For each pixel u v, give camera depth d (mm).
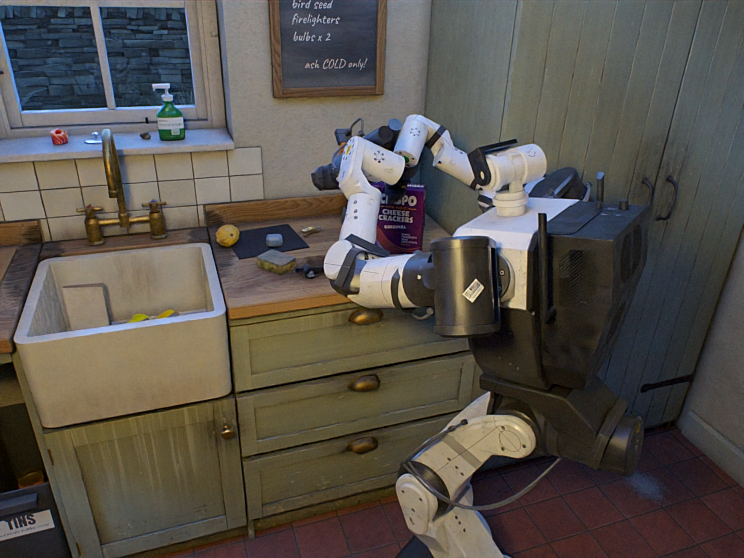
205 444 1677
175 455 1659
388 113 1983
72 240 1807
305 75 1828
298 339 1623
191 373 1511
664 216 1894
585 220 970
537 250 942
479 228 999
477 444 1196
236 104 1808
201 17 1823
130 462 1620
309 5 1742
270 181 1952
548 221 989
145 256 1780
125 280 1792
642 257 1019
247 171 1904
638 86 1638
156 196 1843
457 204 1871
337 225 1972
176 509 1748
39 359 1359
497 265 949
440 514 1385
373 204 1182
